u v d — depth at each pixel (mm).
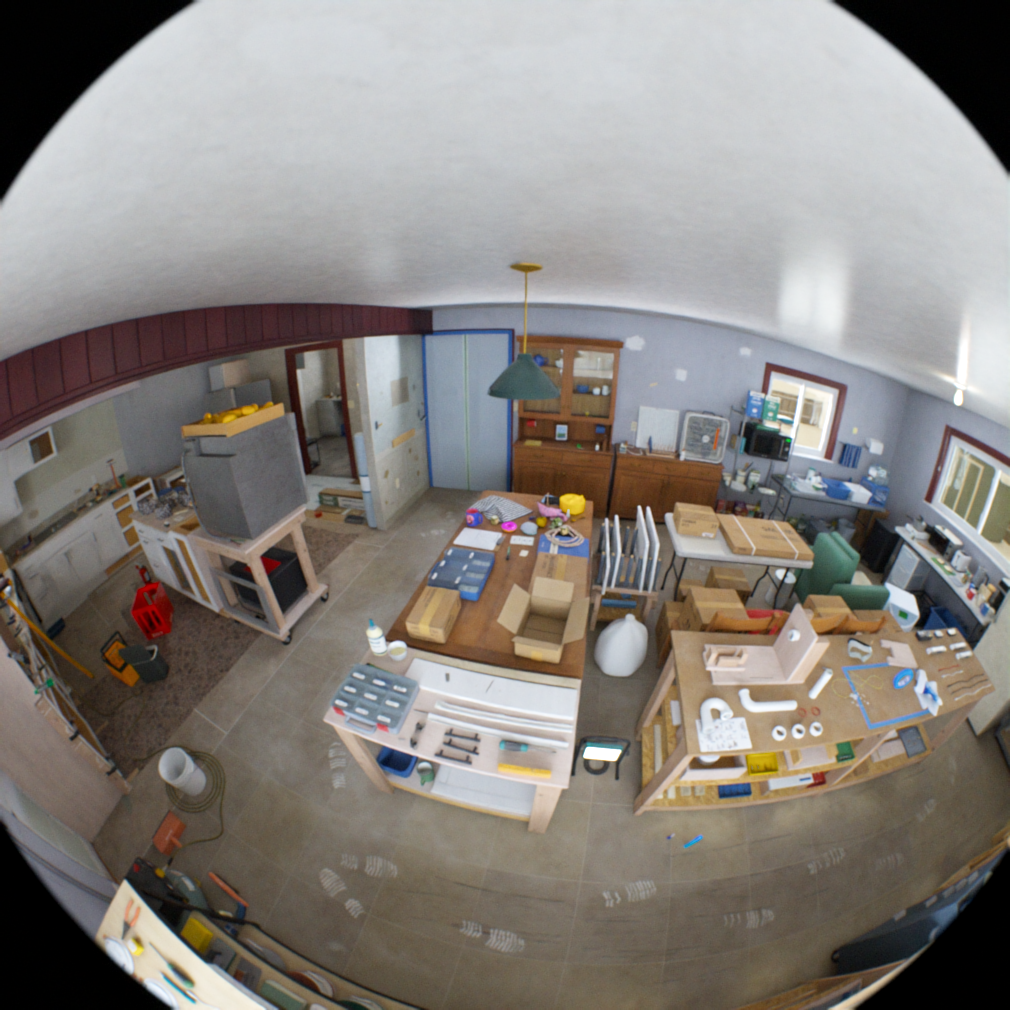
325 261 1090
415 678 1354
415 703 1264
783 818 1158
